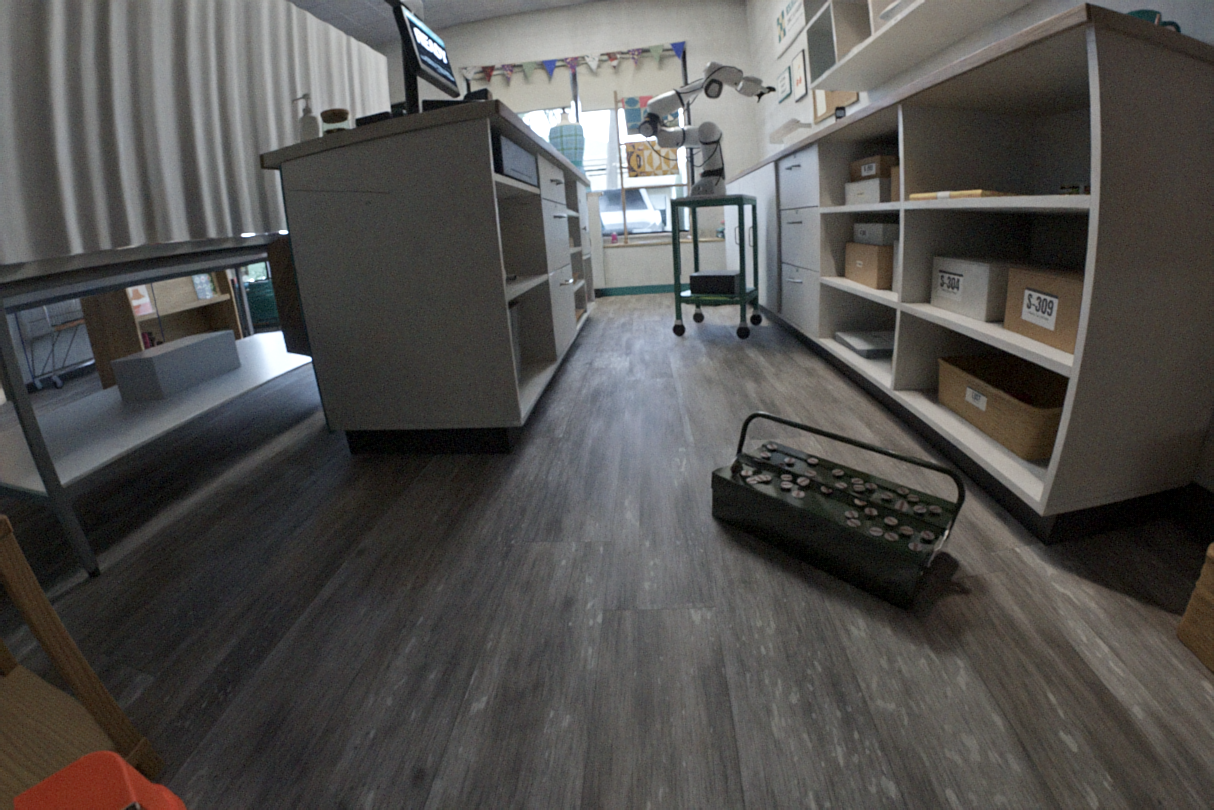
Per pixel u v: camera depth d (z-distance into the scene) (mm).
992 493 861
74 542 716
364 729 516
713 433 1352
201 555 872
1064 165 892
